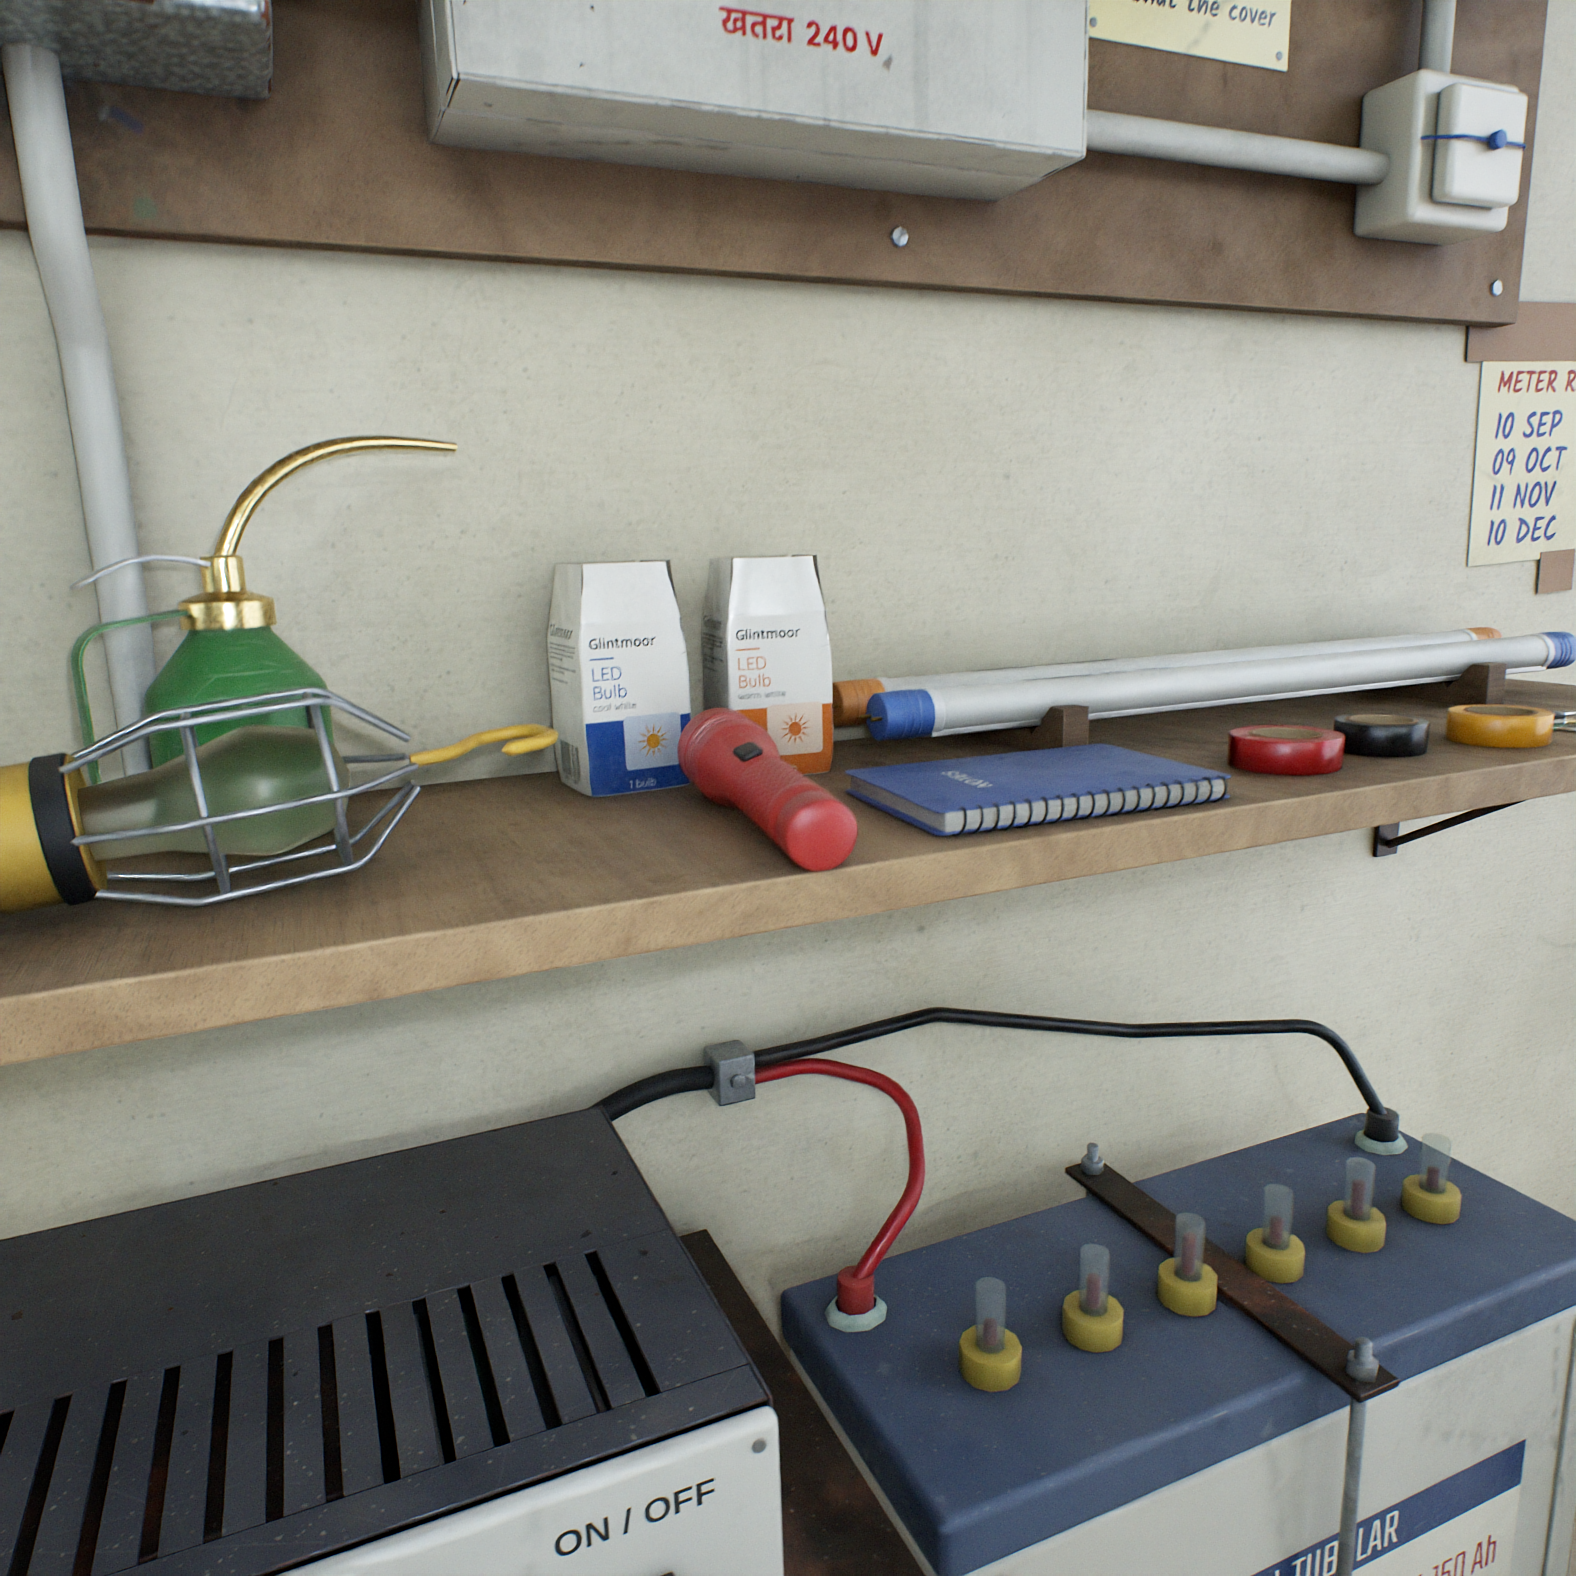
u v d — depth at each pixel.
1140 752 0.609
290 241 0.557
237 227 0.545
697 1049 0.746
